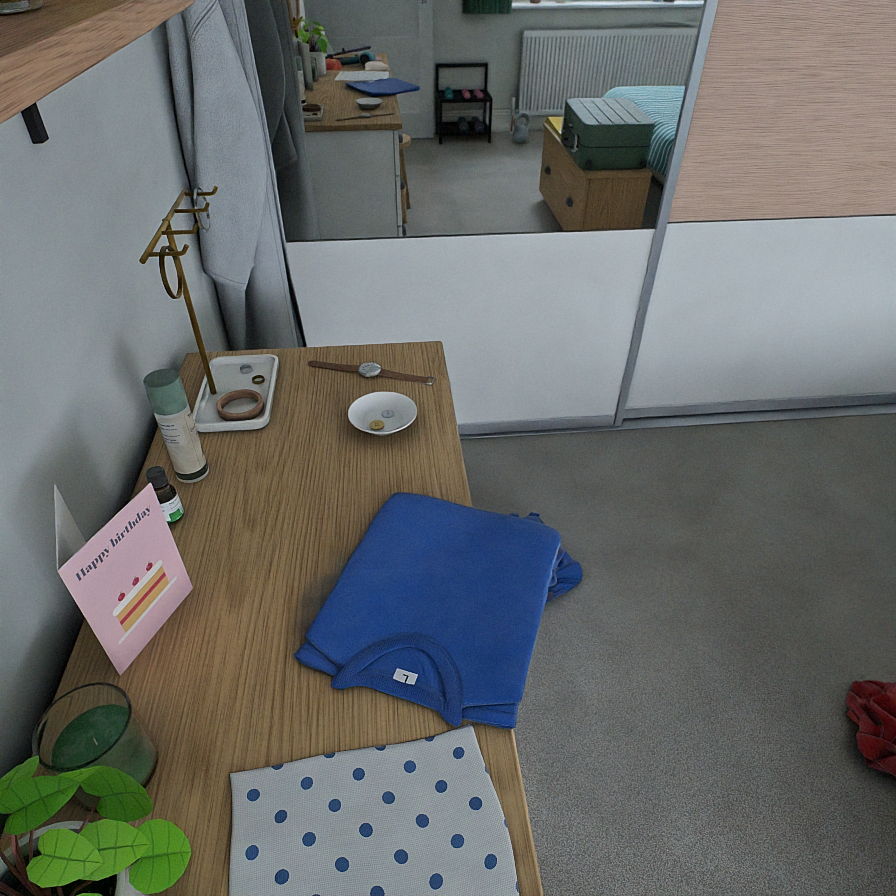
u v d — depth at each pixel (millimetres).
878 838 1383
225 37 1191
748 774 1484
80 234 856
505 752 638
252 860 564
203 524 869
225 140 1259
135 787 501
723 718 1585
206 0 1145
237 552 832
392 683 686
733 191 1951
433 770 624
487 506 2137
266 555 828
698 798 1444
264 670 705
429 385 1119
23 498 689
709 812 1422
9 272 688
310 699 679
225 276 1403
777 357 2369
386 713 668
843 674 1676
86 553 613
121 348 965
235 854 566
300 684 692
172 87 1288
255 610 764
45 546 725
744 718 1585
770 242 2071
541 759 1508
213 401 1068
